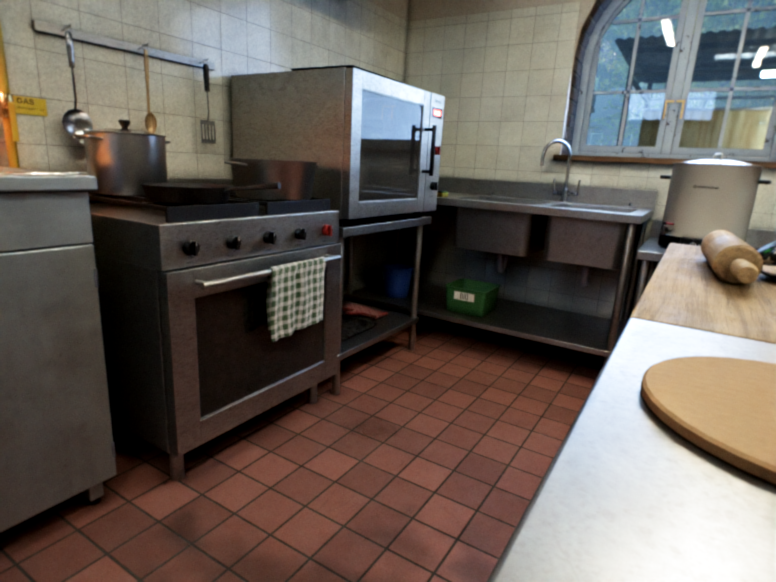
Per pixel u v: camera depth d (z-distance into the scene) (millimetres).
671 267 839
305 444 1864
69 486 1356
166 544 1353
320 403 2185
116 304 1525
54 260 1223
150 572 1261
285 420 2027
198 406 1538
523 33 2987
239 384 1682
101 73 1775
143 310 1451
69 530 1385
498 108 3151
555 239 2543
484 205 2614
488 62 3130
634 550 198
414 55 3388
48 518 1425
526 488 1674
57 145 1696
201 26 2075
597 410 315
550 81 2957
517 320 2873
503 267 3026
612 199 2878
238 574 1269
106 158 1587
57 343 1264
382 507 1544
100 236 1501
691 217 2224
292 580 1259
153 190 1449
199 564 1293
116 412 1654
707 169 2154
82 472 1381
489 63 3128
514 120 3112
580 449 269
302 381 1961
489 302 2930
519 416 2163
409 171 2374
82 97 1736
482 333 3231
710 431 276
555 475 245
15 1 1528
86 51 1721
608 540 203
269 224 1677
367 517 1497
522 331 2680
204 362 1538
